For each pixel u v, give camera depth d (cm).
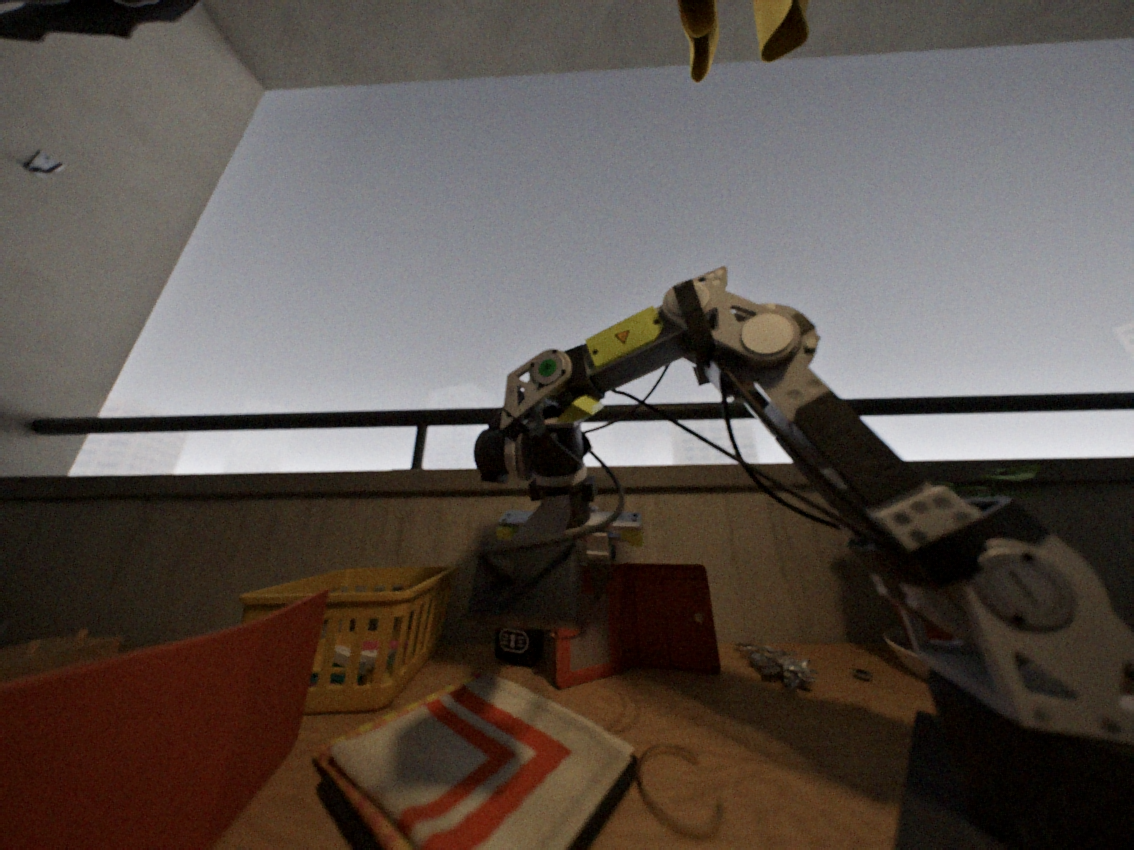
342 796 18.5
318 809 18.5
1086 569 16.2
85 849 12.6
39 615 47.2
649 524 48.0
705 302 27.2
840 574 44.8
